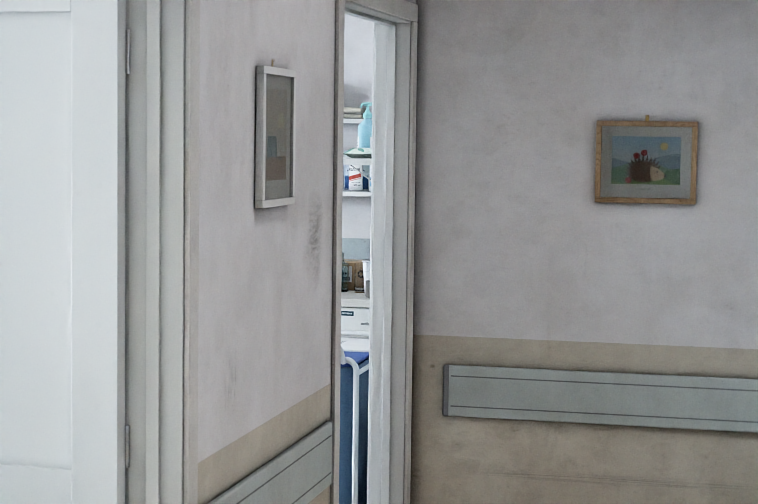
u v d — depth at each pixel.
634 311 5.486
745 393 5.404
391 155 5.519
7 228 3.408
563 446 5.574
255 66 3.792
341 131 4.556
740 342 5.415
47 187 3.375
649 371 5.489
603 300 5.506
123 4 3.315
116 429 3.357
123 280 3.361
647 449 5.510
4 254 3.414
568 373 5.532
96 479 3.378
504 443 5.619
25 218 3.395
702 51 5.372
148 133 3.328
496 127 5.544
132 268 3.370
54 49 3.348
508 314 5.583
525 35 5.499
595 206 5.489
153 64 3.314
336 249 4.548
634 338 5.493
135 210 3.359
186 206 3.340
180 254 3.345
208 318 3.516
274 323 4.011
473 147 5.567
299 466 4.205
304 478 4.257
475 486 5.654
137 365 3.384
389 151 5.519
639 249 5.467
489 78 5.537
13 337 3.422
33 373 3.416
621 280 5.488
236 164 3.675
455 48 5.555
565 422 5.566
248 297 3.795
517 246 5.558
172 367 3.367
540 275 5.548
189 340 3.363
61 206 3.370
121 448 3.380
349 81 8.210
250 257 3.800
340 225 4.578
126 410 3.403
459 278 5.612
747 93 5.350
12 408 3.435
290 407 4.176
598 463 5.551
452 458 5.665
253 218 3.814
